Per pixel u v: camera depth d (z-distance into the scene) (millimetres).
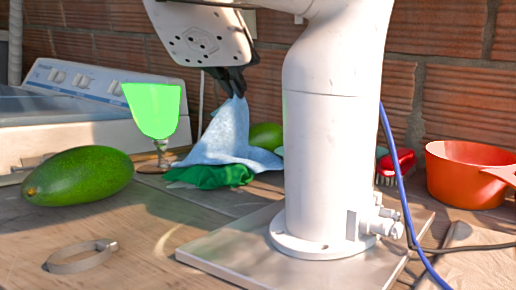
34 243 264
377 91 273
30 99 691
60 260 246
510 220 412
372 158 290
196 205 361
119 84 759
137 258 259
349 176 267
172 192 387
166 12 344
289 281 234
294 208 271
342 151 256
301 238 275
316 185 259
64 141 583
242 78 464
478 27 524
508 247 325
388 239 309
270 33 706
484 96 543
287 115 253
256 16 711
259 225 309
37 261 243
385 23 257
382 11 246
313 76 233
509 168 412
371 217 281
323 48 231
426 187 502
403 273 276
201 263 248
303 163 255
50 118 603
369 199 300
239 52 402
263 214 332
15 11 941
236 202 378
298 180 261
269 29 707
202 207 358
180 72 871
